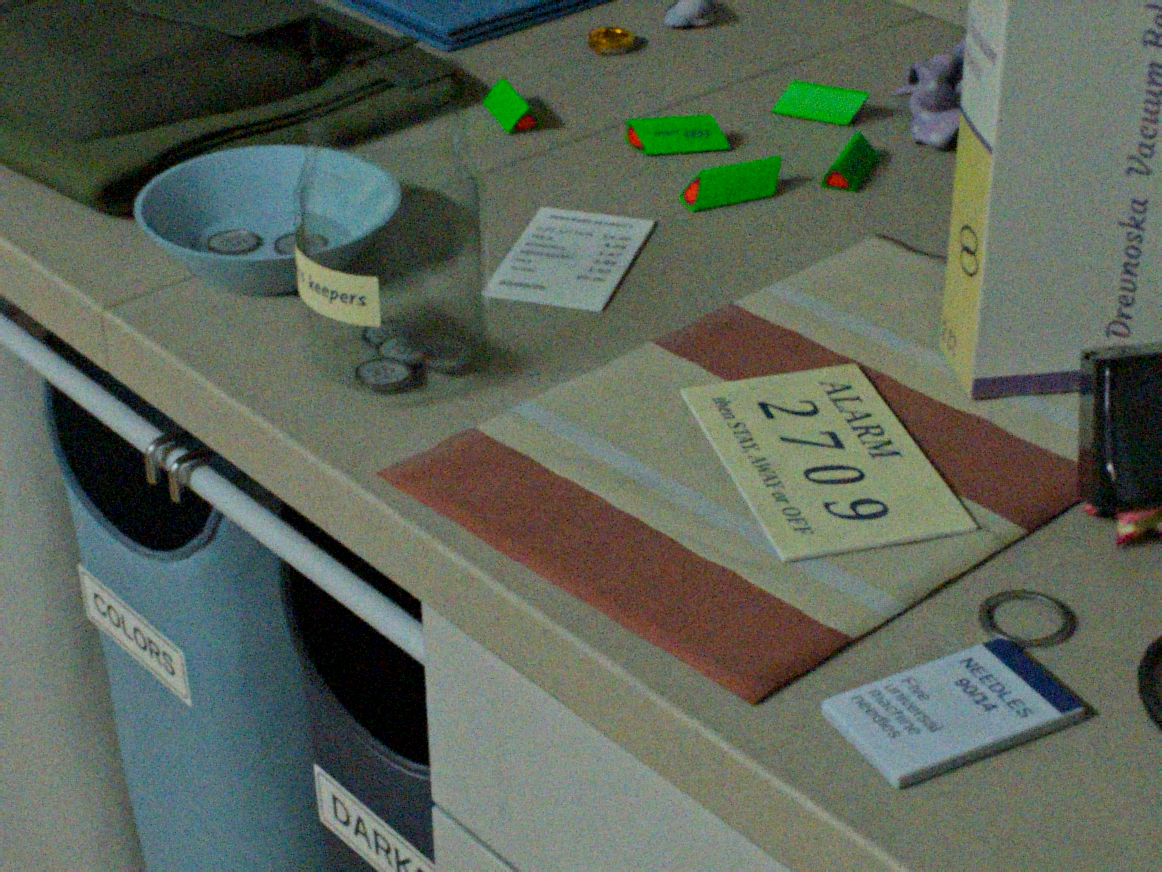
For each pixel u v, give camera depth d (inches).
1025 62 34.44
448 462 35.97
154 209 41.66
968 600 32.90
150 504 61.73
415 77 47.41
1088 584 33.21
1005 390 37.38
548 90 48.57
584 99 48.15
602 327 39.81
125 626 57.48
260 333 39.73
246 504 47.65
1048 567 33.58
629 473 35.67
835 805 29.17
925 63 47.66
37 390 59.91
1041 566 33.60
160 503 61.98
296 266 39.87
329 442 36.69
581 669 32.28
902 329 39.49
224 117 45.48
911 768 29.38
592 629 32.39
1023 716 30.26
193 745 57.53
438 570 34.44
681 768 31.18
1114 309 36.89
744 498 35.03
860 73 49.20
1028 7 33.99
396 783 48.75
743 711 30.80
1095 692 31.08
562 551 33.86
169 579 54.37
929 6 51.77
